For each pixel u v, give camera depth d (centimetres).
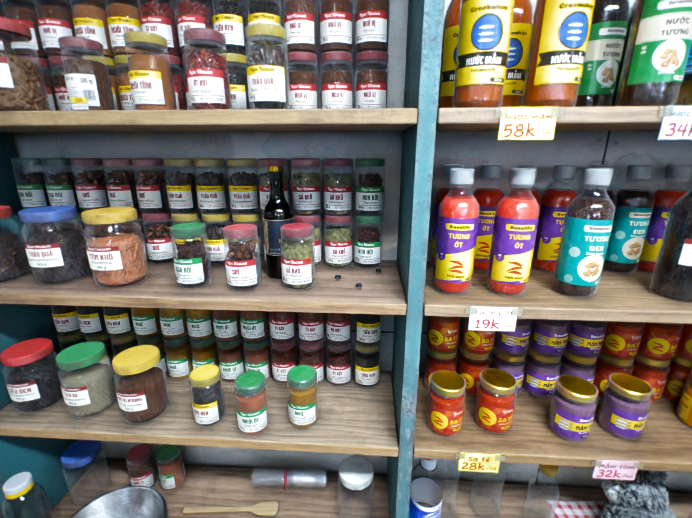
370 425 67.8
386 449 62.8
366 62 63.5
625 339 69.8
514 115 45.3
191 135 71.8
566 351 74.4
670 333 68.7
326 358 85.3
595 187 69.7
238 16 58.9
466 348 74.1
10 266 63.2
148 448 89.1
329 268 70.4
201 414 66.0
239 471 94.7
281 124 47.9
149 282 63.1
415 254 52.4
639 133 66.3
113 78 64.3
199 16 59.1
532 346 74.0
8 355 67.9
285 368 78.0
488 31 45.2
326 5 57.6
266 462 96.2
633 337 69.4
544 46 46.3
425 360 79.5
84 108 53.7
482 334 71.2
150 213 70.7
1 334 71.9
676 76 45.4
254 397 64.0
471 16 45.7
